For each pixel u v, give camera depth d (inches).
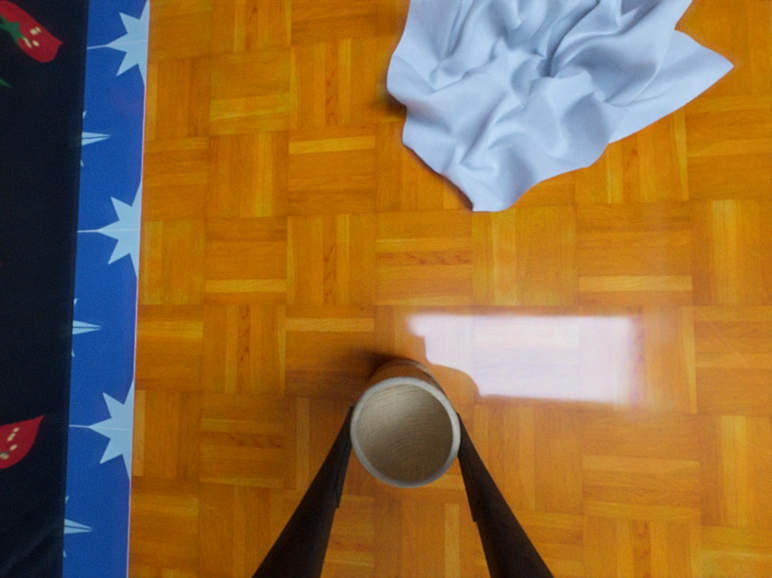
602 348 6.18
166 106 7.80
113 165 8.04
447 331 6.61
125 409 7.68
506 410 6.38
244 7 7.62
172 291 7.54
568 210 6.38
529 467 6.27
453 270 6.65
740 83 6.05
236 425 7.17
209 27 7.73
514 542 3.07
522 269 6.46
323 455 6.86
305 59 7.33
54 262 7.56
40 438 7.26
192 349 7.40
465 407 6.49
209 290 7.41
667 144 6.18
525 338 6.39
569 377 6.24
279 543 3.07
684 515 5.86
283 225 7.22
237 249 7.36
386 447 5.32
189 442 7.31
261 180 7.35
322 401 6.92
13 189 6.75
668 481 5.92
